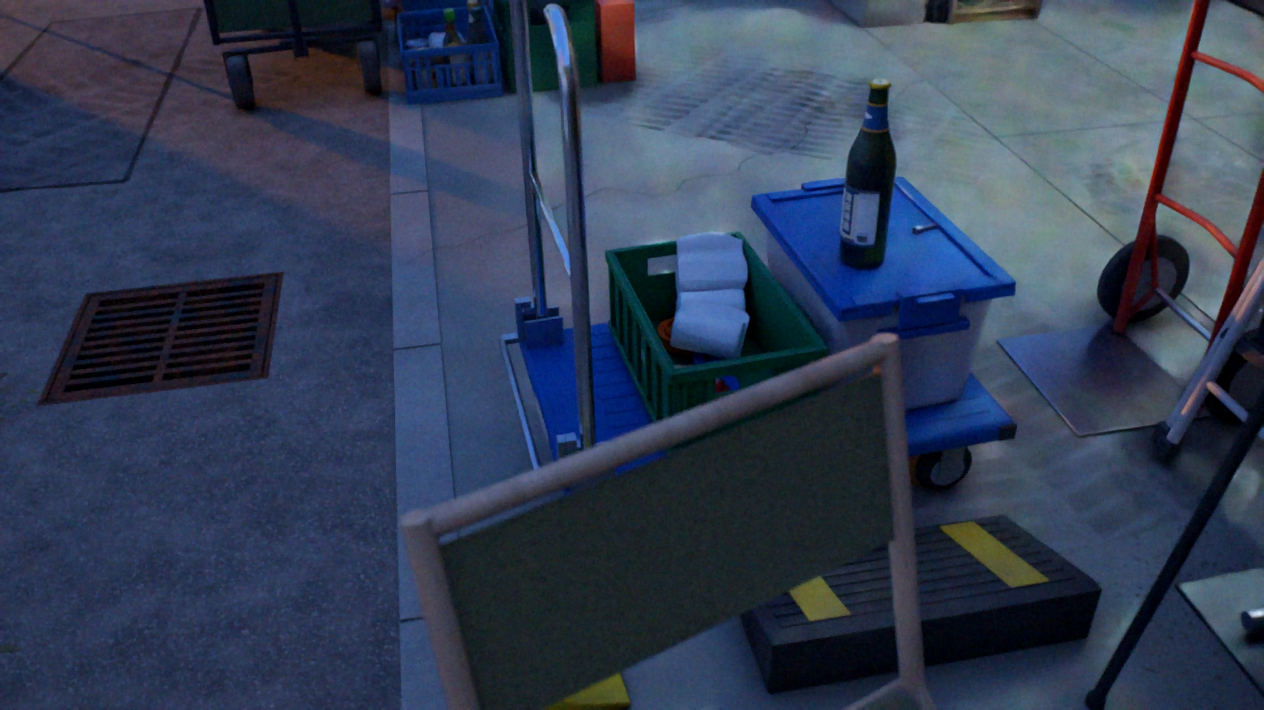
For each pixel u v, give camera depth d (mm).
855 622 1514
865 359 955
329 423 2086
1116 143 3102
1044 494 1874
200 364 2290
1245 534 1780
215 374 2267
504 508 814
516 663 857
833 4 4279
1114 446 1978
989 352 2239
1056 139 3132
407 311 2415
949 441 1770
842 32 3986
